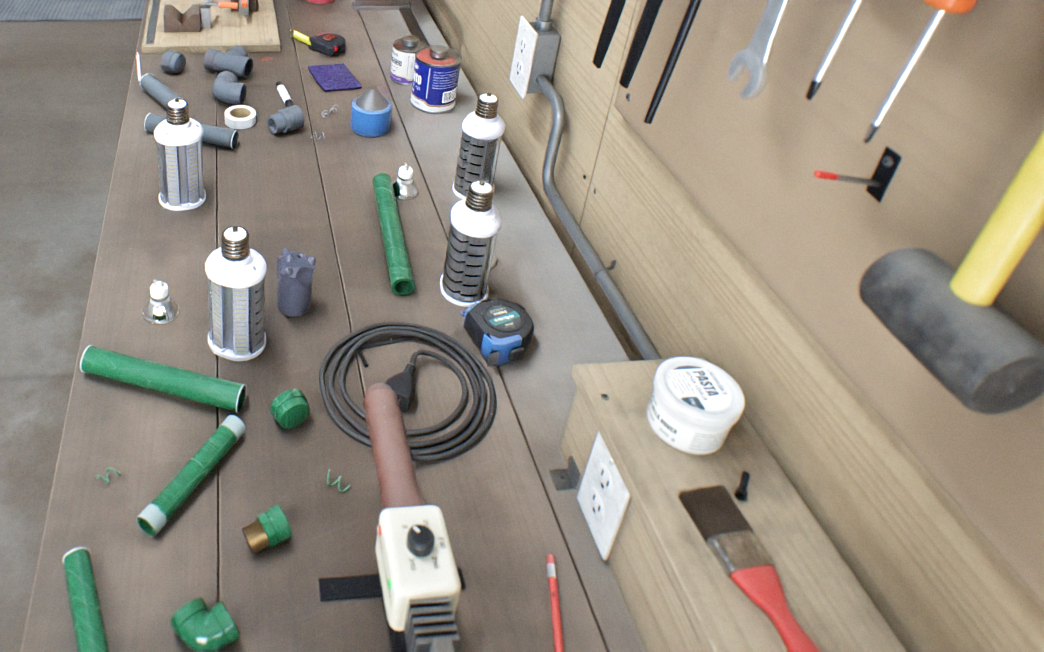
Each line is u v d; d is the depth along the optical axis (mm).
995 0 534
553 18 1290
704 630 631
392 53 1677
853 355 663
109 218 1264
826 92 686
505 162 1439
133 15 4143
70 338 2231
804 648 609
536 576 795
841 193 672
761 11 767
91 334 1053
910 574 631
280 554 806
